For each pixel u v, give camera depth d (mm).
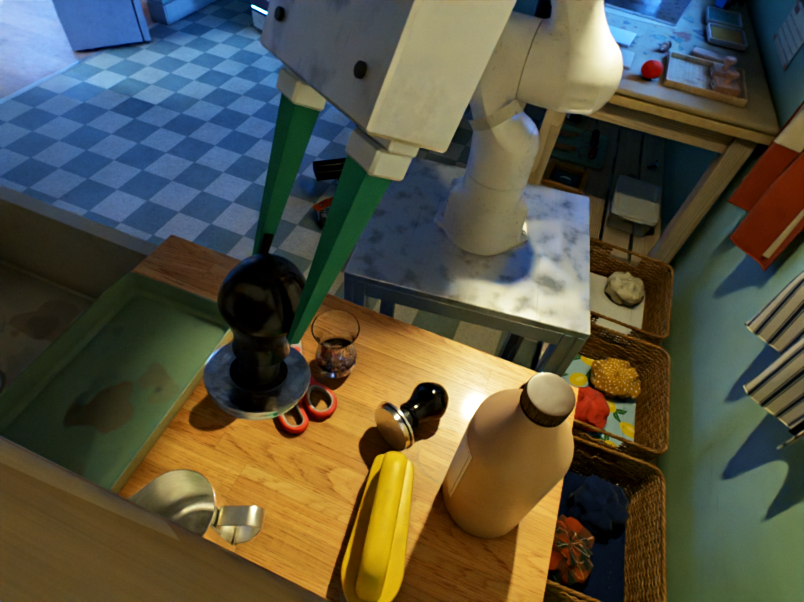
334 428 611
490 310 832
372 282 856
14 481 76
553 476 413
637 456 1159
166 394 615
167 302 706
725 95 1339
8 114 2479
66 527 73
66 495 75
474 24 168
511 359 1501
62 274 1000
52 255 956
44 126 2442
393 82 165
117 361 639
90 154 2333
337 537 530
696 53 1514
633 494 1178
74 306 1011
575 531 1032
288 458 581
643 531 1082
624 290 1519
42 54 2897
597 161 2153
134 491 542
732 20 1756
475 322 869
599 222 1883
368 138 192
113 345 653
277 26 221
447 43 167
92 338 657
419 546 532
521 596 510
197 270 757
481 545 539
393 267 872
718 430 1074
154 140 2451
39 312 994
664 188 2199
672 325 1541
